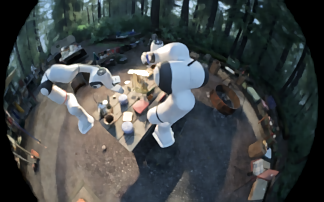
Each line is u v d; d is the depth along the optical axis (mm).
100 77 495
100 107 799
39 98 1525
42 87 208
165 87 292
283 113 1780
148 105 988
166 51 334
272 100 1526
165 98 1134
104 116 845
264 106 1706
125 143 747
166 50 334
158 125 684
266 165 827
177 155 1360
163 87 294
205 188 954
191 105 326
